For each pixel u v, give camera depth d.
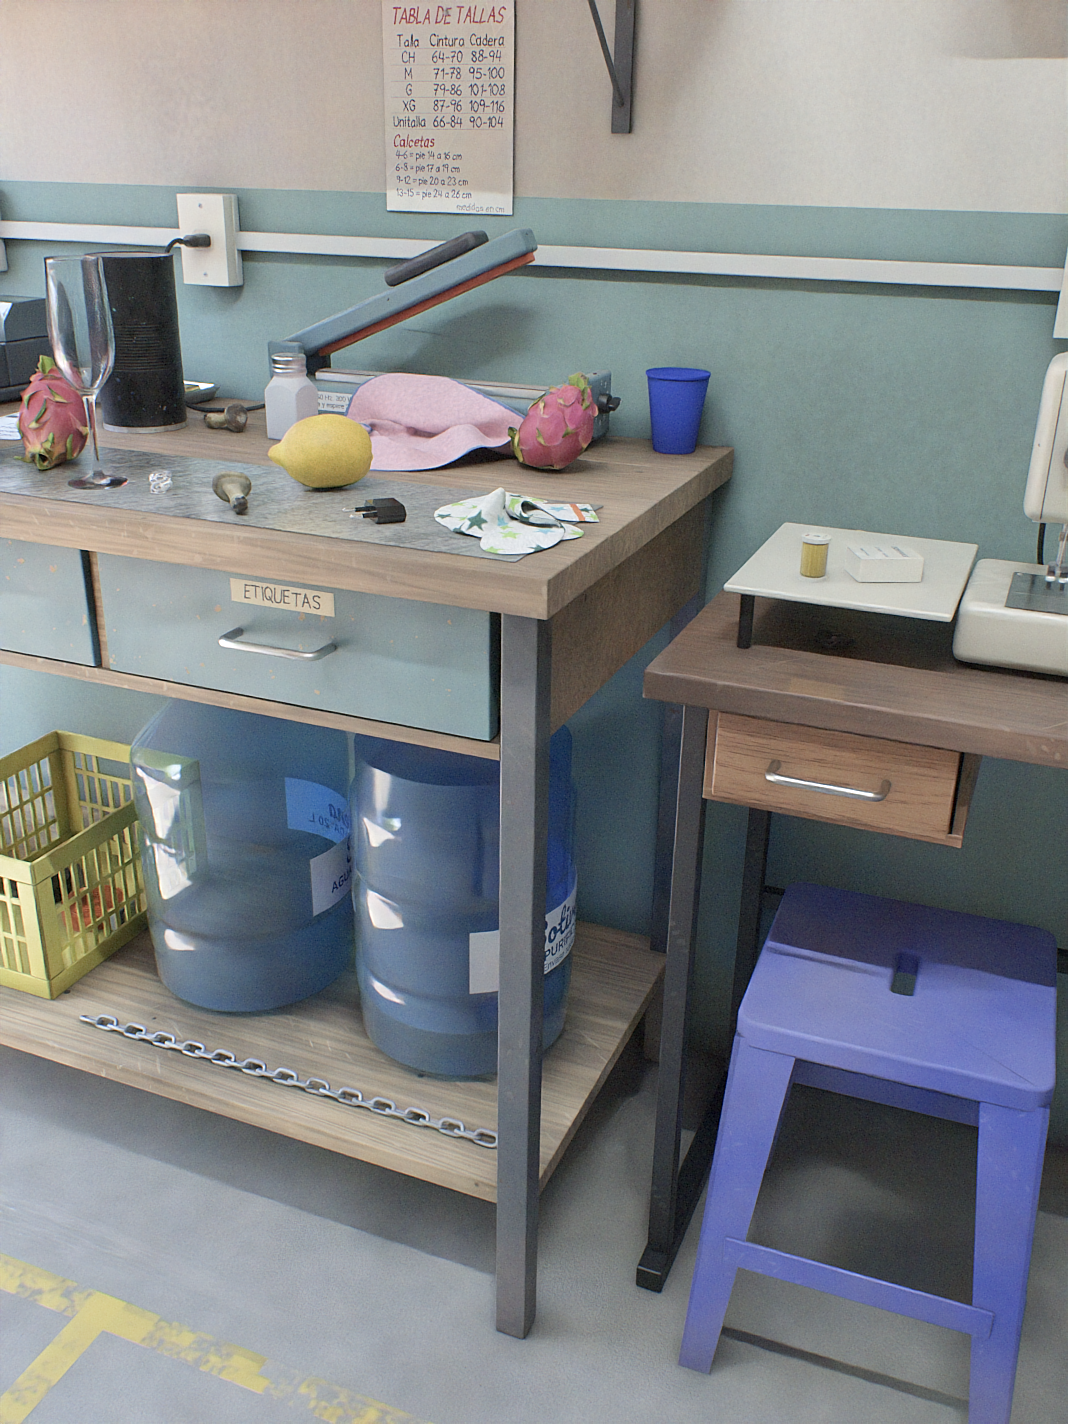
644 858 1.821
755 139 1.434
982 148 1.353
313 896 1.612
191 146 1.698
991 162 1.355
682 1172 1.630
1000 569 1.293
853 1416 1.351
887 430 1.490
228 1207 1.602
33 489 1.289
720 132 1.445
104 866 1.981
